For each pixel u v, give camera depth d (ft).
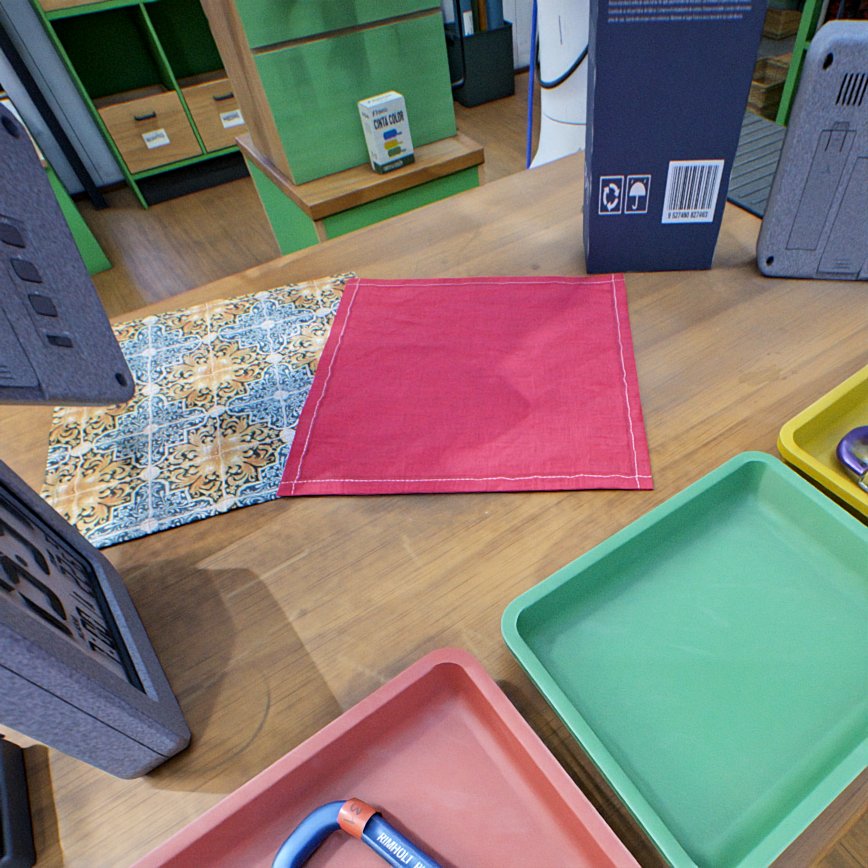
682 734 0.632
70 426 0.926
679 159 1.009
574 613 0.707
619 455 0.876
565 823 0.561
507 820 0.585
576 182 1.396
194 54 8.332
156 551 0.793
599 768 0.550
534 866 0.562
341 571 0.771
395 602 0.743
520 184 1.394
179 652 0.707
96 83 7.918
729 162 1.015
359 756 0.604
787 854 0.575
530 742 0.560
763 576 0.745
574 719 0.572
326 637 0.716
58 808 0.607
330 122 4.011
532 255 1.212
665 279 1.155
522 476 0.851
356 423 0.912
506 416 0.924
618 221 1.088
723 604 0.723
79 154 8.288
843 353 1.017
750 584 0.739
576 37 1.689
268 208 4.933
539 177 1.413
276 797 0.555
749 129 1.532
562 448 0.879
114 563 0.782
